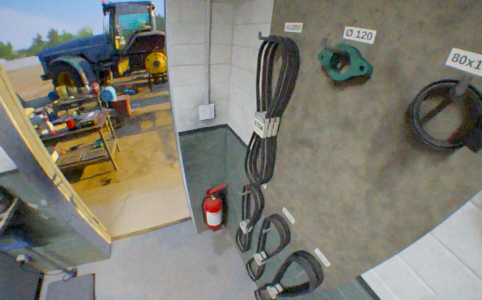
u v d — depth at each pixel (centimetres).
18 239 57.4
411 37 17.8
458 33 12.1
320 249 47.9
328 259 45.0
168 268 130.2
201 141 101.6
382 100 25.5
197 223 151.7
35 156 66.7
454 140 15.0
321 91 38.0
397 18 18.5
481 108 10.7
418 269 22.3
